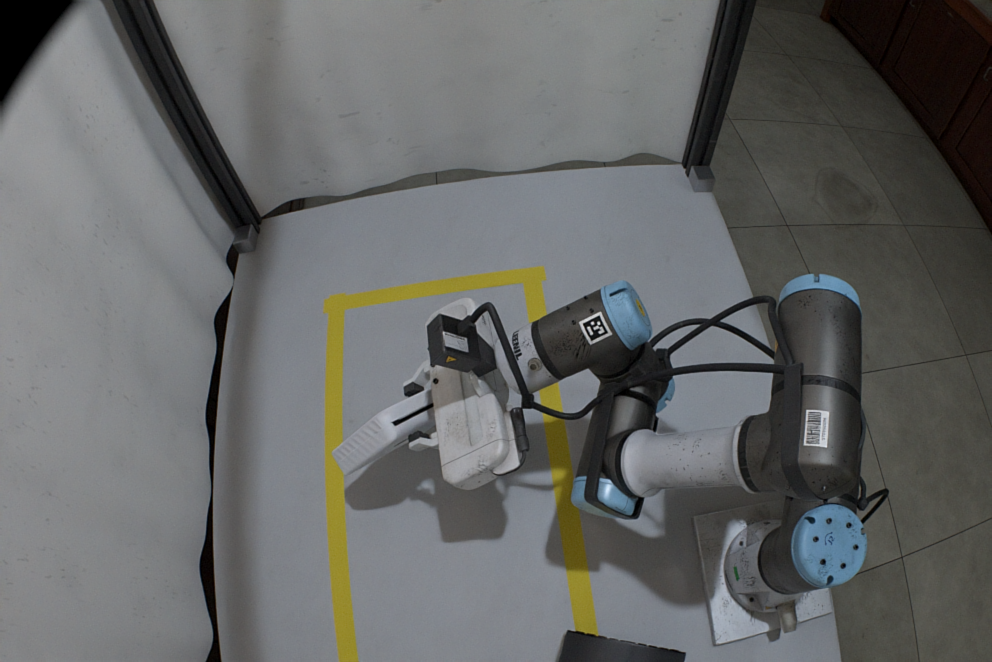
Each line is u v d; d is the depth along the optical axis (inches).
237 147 31.61
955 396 62.85
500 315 34.52
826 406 14.51
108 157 20.42
